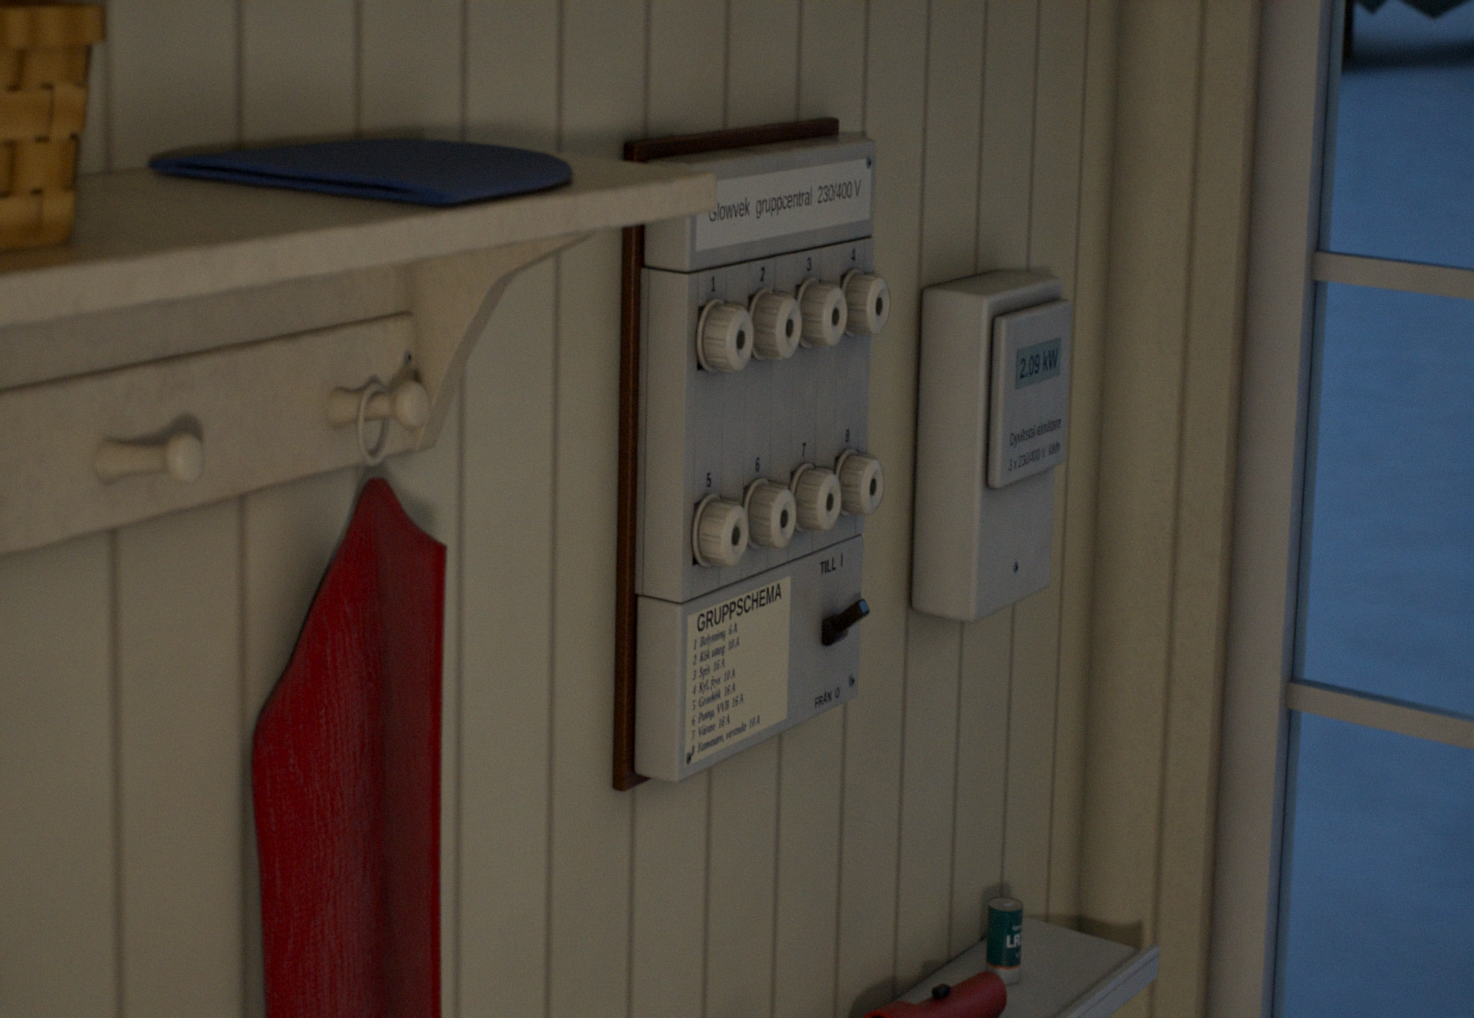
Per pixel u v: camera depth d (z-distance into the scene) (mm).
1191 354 2651
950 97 2362
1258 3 2589
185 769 1619
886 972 2440
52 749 1523
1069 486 2666
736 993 2212
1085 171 2618
